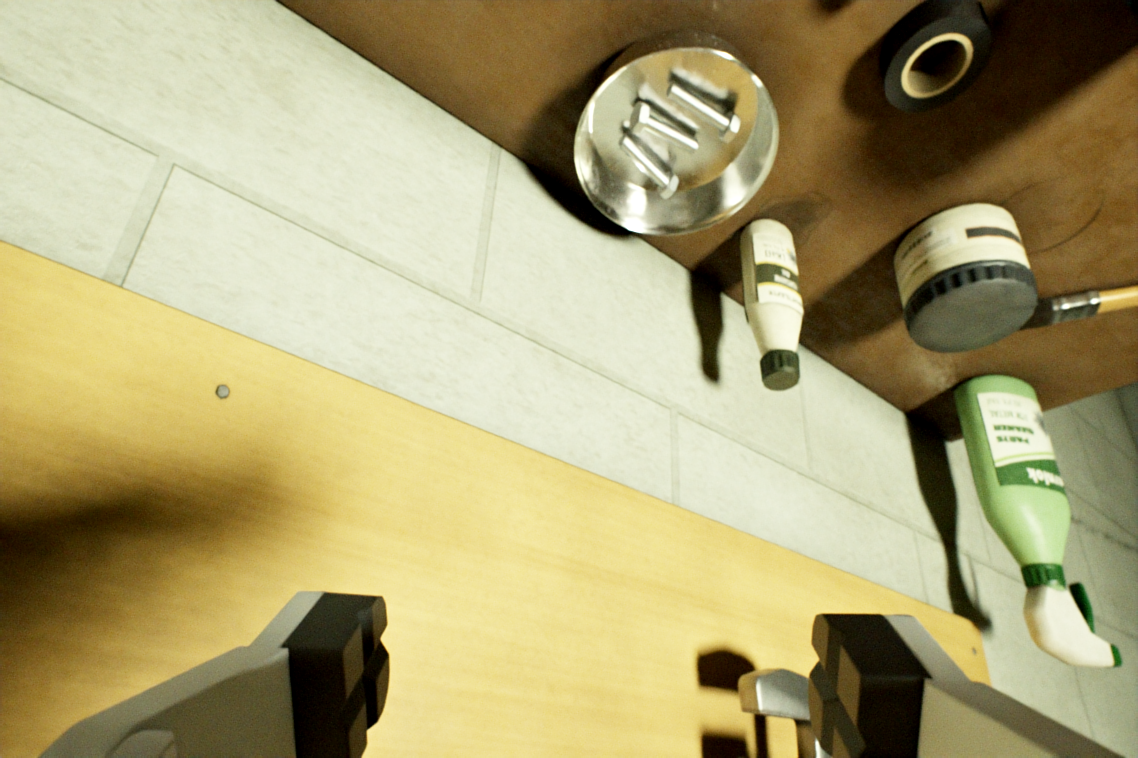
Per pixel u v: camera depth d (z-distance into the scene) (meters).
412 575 0.325
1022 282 0.468
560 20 0.405
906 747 0.079
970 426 0.692
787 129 0.459
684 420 0.527
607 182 0.485
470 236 0.449
